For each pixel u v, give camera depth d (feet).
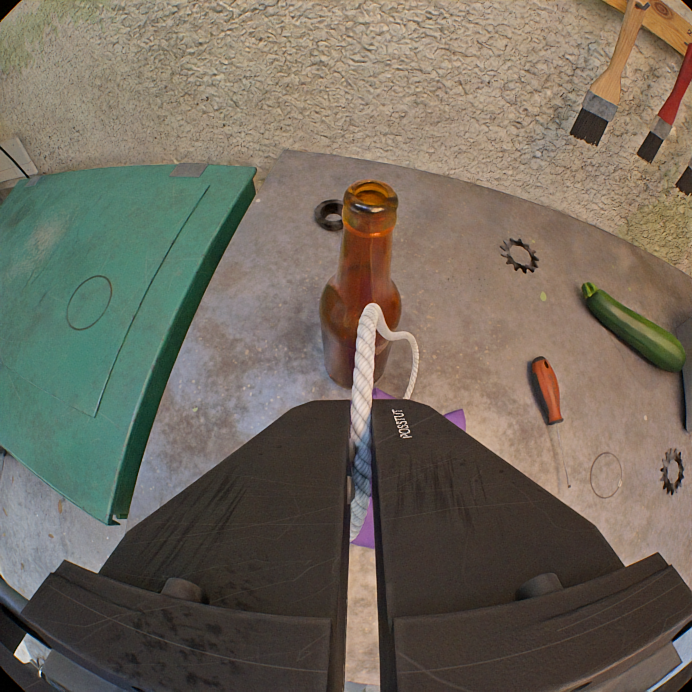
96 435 1.008
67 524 3.195
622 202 1.343
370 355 0.320
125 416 1.045
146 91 1.343
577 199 1.471
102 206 1.449
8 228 1.448
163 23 0.949
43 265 1.301
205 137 1.665
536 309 1.310
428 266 1.370
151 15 0.889
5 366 1.083
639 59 0.651
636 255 1.493
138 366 1.120
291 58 1.173
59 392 1.050
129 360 1.128
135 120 1.539
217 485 0.190
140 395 1.080
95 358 1.114
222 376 1.167
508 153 1.390
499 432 1.111
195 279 1.295
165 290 1.248
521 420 1.128
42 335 1.144
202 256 1.316
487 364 1.209
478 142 1.391
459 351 1.227
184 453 1.054
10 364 1.079
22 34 0.633
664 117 0.713
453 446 0.232
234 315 1.261
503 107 1.181
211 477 0.198
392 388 1.167
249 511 0.169
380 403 0.308
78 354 1.118
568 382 1.186
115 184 1.518
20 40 0.666
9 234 1.422
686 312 1.363
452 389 1.170
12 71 0.886
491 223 1.487
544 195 1.530
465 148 1.443
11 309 1.195
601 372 1.205
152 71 1.221
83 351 1.124
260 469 0.210
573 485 1.028
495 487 0.182
